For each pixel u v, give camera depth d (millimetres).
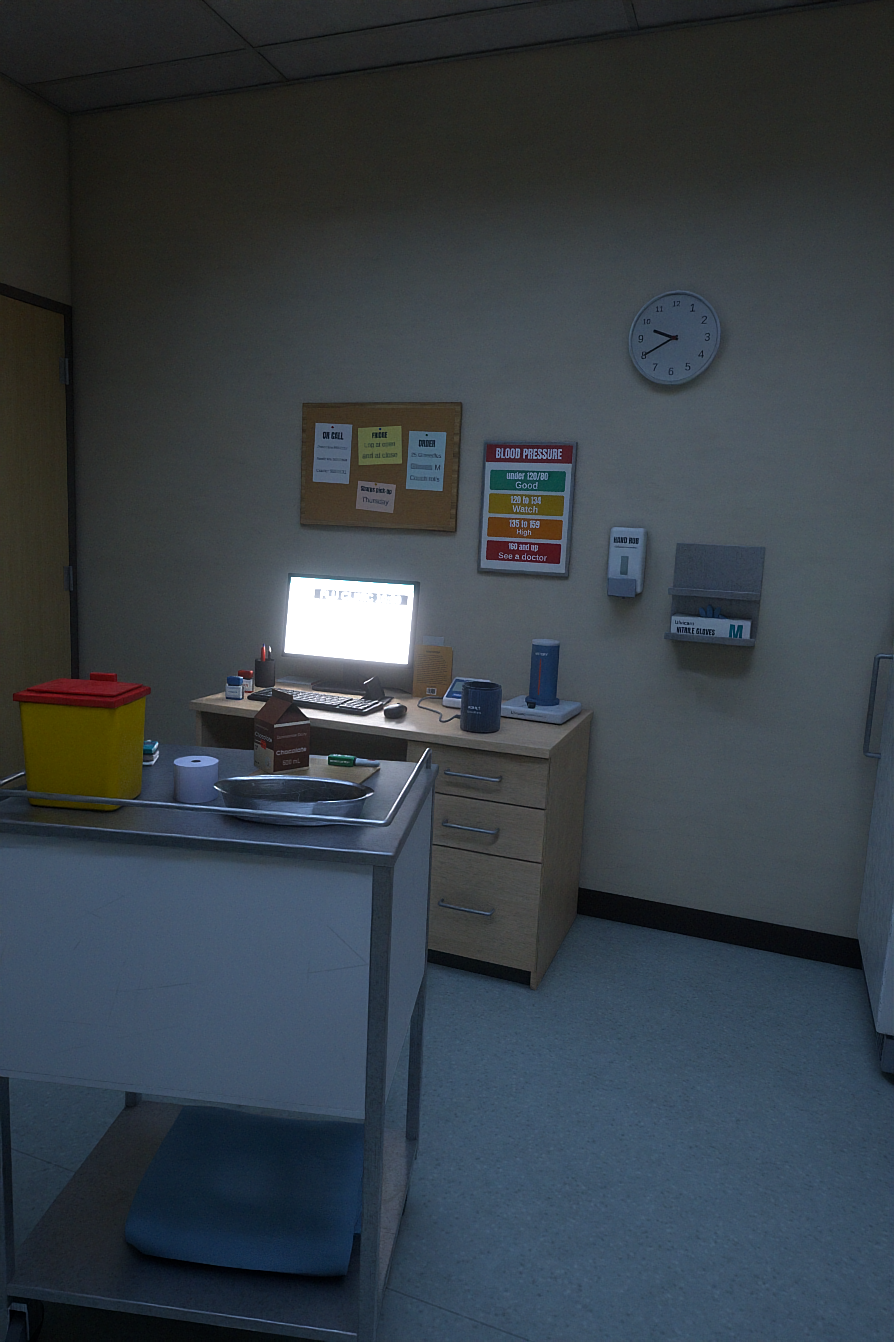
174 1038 1248
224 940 1217
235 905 1207
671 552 2823
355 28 2718
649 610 2871
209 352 3321
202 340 3325
